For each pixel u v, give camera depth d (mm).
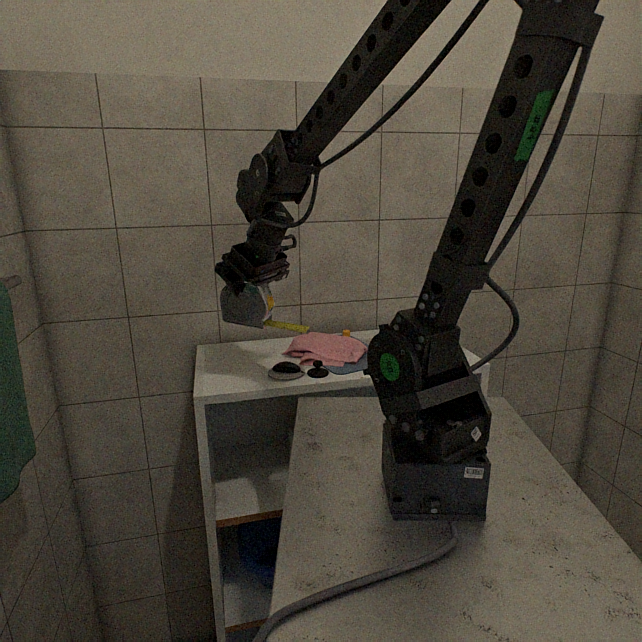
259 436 1148
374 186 1052
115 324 1002
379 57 444
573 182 1171
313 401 709
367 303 1129
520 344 1273
